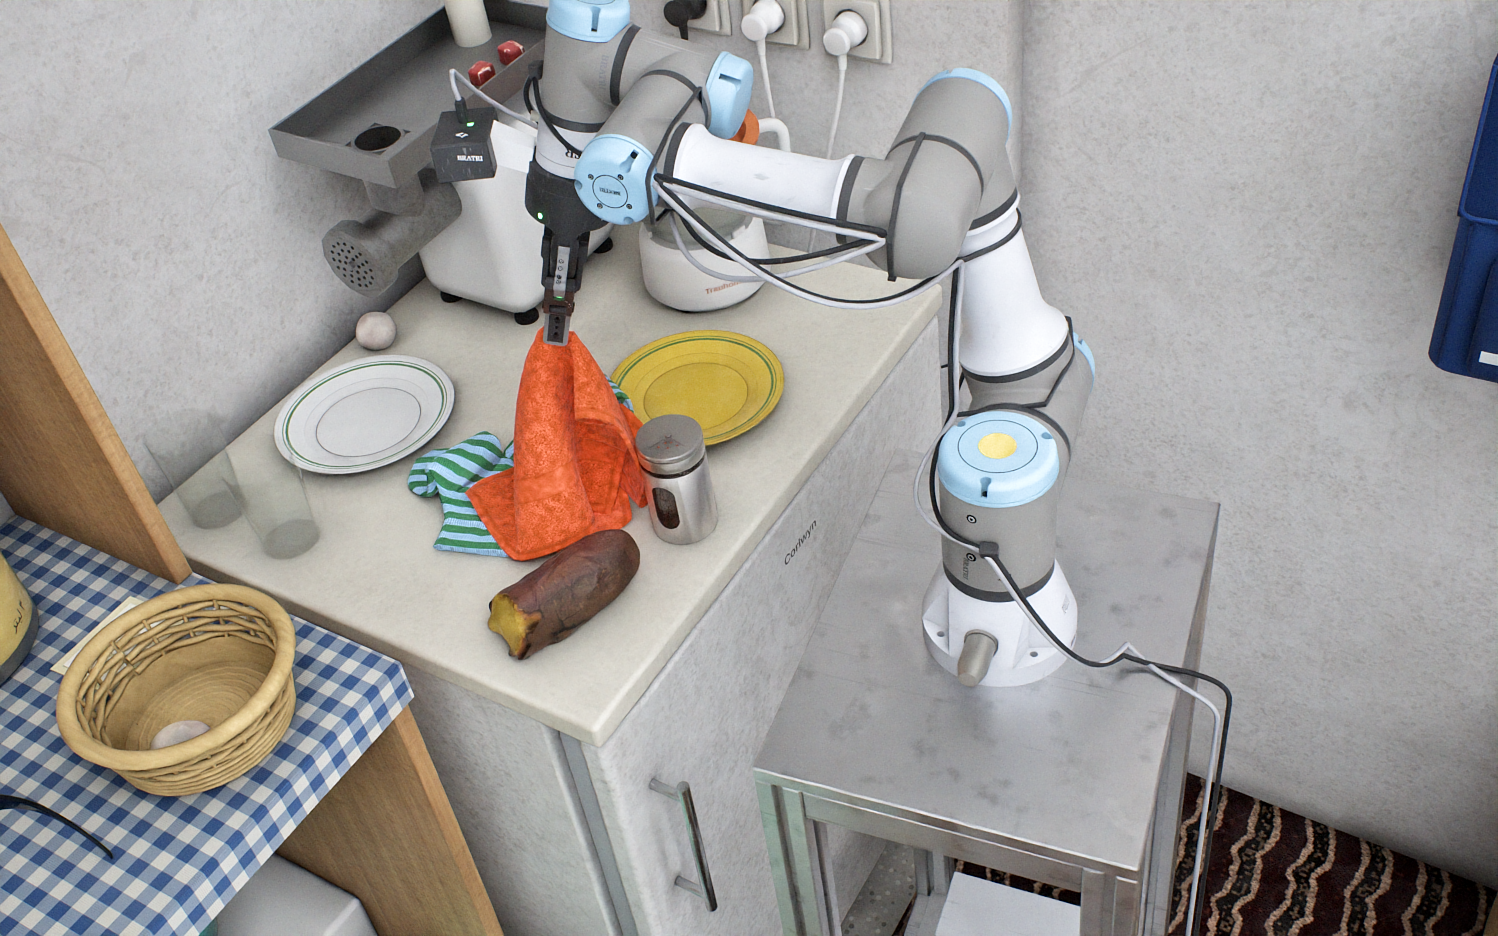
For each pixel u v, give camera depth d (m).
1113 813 1.122
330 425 1.598
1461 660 1.756
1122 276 1.656
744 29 1.600
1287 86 1.423
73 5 1.347
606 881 1.503
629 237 1.806
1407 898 1.976
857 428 1.573
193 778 1.140
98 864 1.128
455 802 1.549
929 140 1.041
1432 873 1.998
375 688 1.220
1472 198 1.236
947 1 1.507
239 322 1.600
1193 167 1.526
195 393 1.576
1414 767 1.907
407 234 1.541
